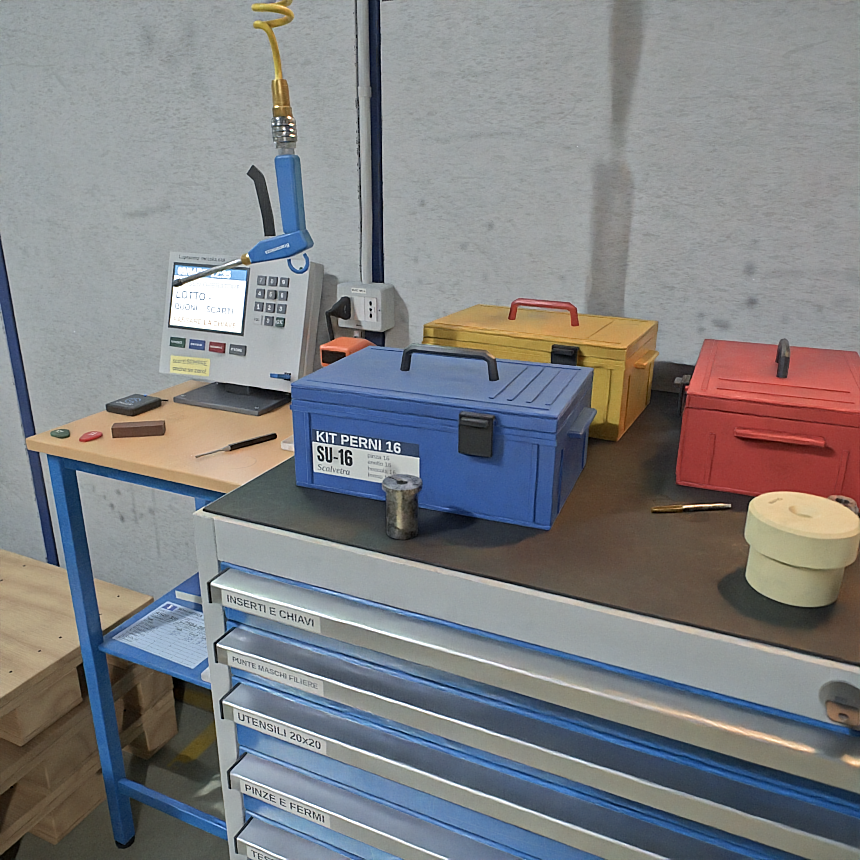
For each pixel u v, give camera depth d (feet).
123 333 5.705
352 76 4.332
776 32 3.427
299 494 2.785
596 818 2.253
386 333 4.751
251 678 2.794
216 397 4.913
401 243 4.520
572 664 2.162
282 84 2.855
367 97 4.267
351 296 4.575
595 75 3.796
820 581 2.066
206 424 4.525
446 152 4.236
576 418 2.725
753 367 3.109
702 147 3.693
